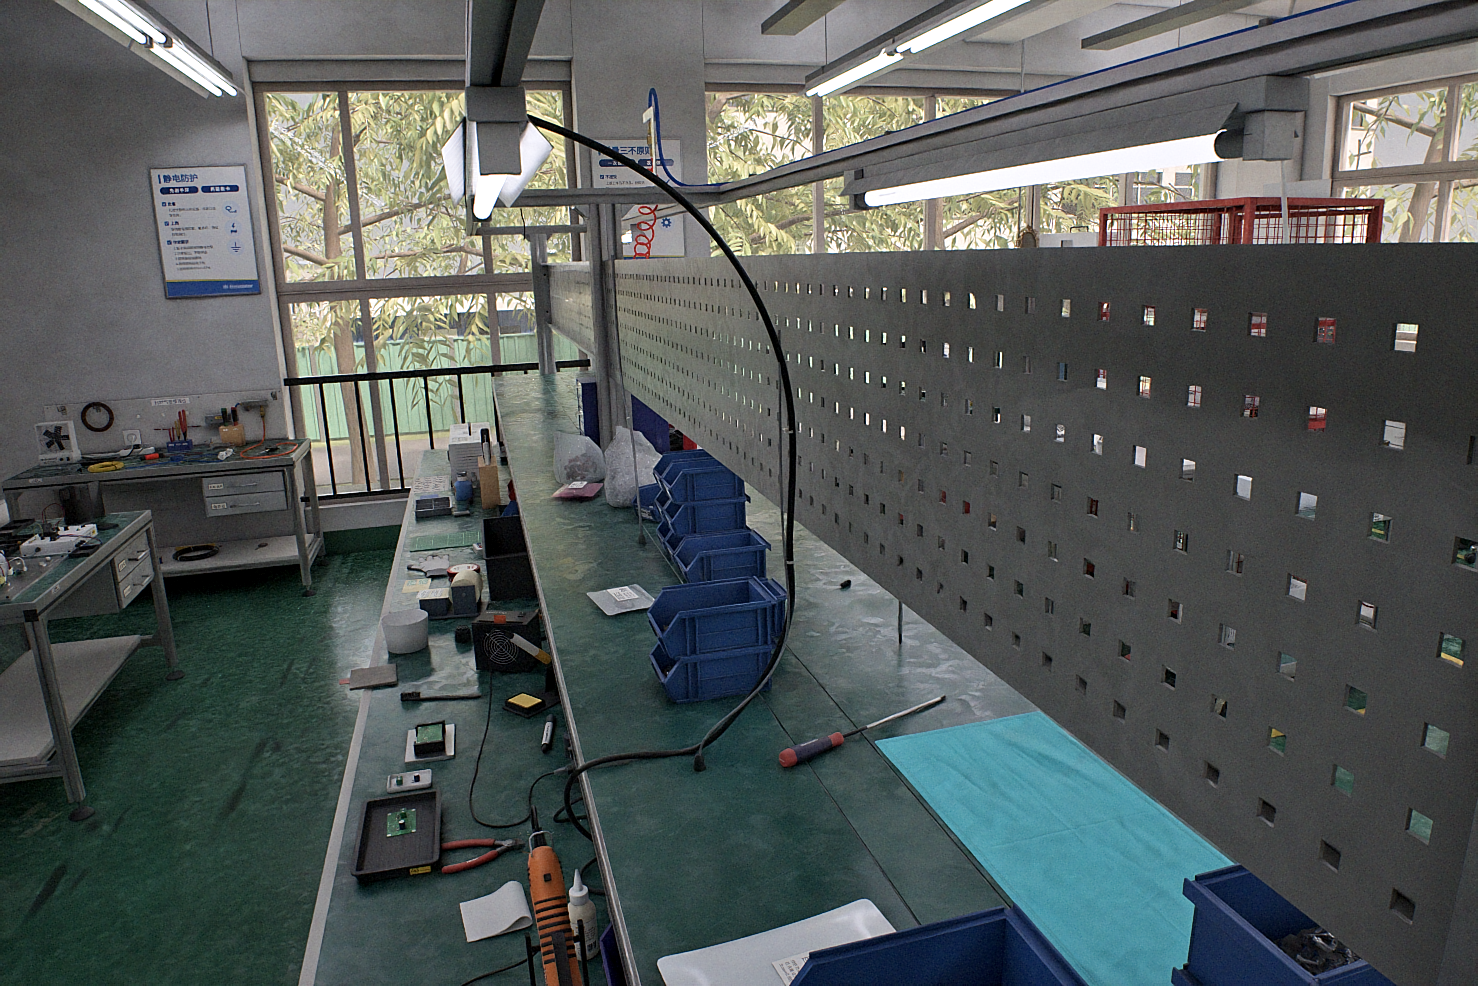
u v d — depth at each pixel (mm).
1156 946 753
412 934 1300
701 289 1453
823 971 559
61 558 3256
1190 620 489
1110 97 973
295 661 4245
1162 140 871
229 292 5216
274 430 5436
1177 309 477
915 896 830
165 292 5123
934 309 732
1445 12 632
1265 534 435
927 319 745
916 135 1399
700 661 1207
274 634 4569
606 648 1391
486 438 3587
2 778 2927
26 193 4838
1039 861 870
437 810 1565
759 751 1088
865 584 1626
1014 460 642
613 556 1822
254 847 2857
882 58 4574
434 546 3119
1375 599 380
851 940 748
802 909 818
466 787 1675
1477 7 599
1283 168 3596
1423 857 366
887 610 1505
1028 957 566
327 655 4305
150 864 2771
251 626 4680
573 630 1462
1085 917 792
